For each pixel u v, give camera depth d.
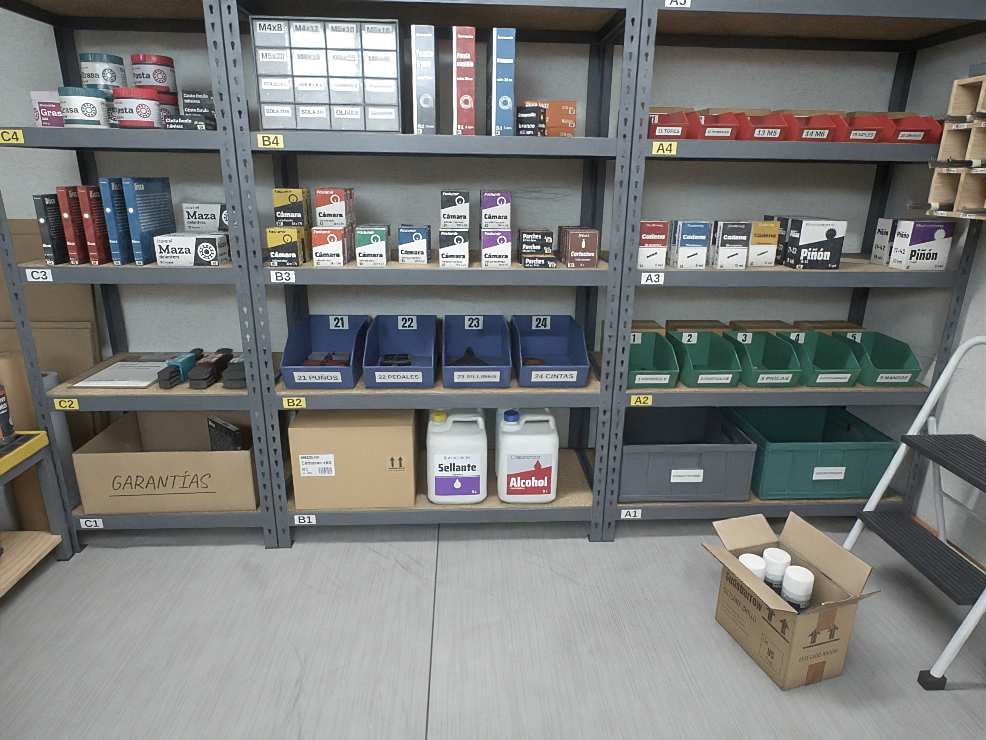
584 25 1.825
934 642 1.552
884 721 1.324
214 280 1.642
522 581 1.760
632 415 2.255
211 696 1.361
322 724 1.297
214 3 1.446
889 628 1.598
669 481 1.928
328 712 1.326
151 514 1.848
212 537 1.947
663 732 1.290
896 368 1.969
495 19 1.769
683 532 2.013
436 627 1.577
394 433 1.832
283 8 1.683
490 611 1.638
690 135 1.687
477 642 1.529
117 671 1.425
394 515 1.887
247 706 1.337
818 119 1.707
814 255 1.744
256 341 1.706
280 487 1.834
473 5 1.624
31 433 1.718
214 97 1.506
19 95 1.893
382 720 1.308
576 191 2.075
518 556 1.874
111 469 1.800
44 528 1.865
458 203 1.706
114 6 1.690
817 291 2.230
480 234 1.886
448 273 1.672
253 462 1.848
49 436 1.744
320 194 1.686
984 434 1.743
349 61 1.538
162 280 1.634
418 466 2.171
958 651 1.380
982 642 1.555
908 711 1.350
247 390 1.737
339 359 1.994
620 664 1.467
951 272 1.753
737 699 1.374
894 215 2.101
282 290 2.119
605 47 1.929
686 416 2.267
